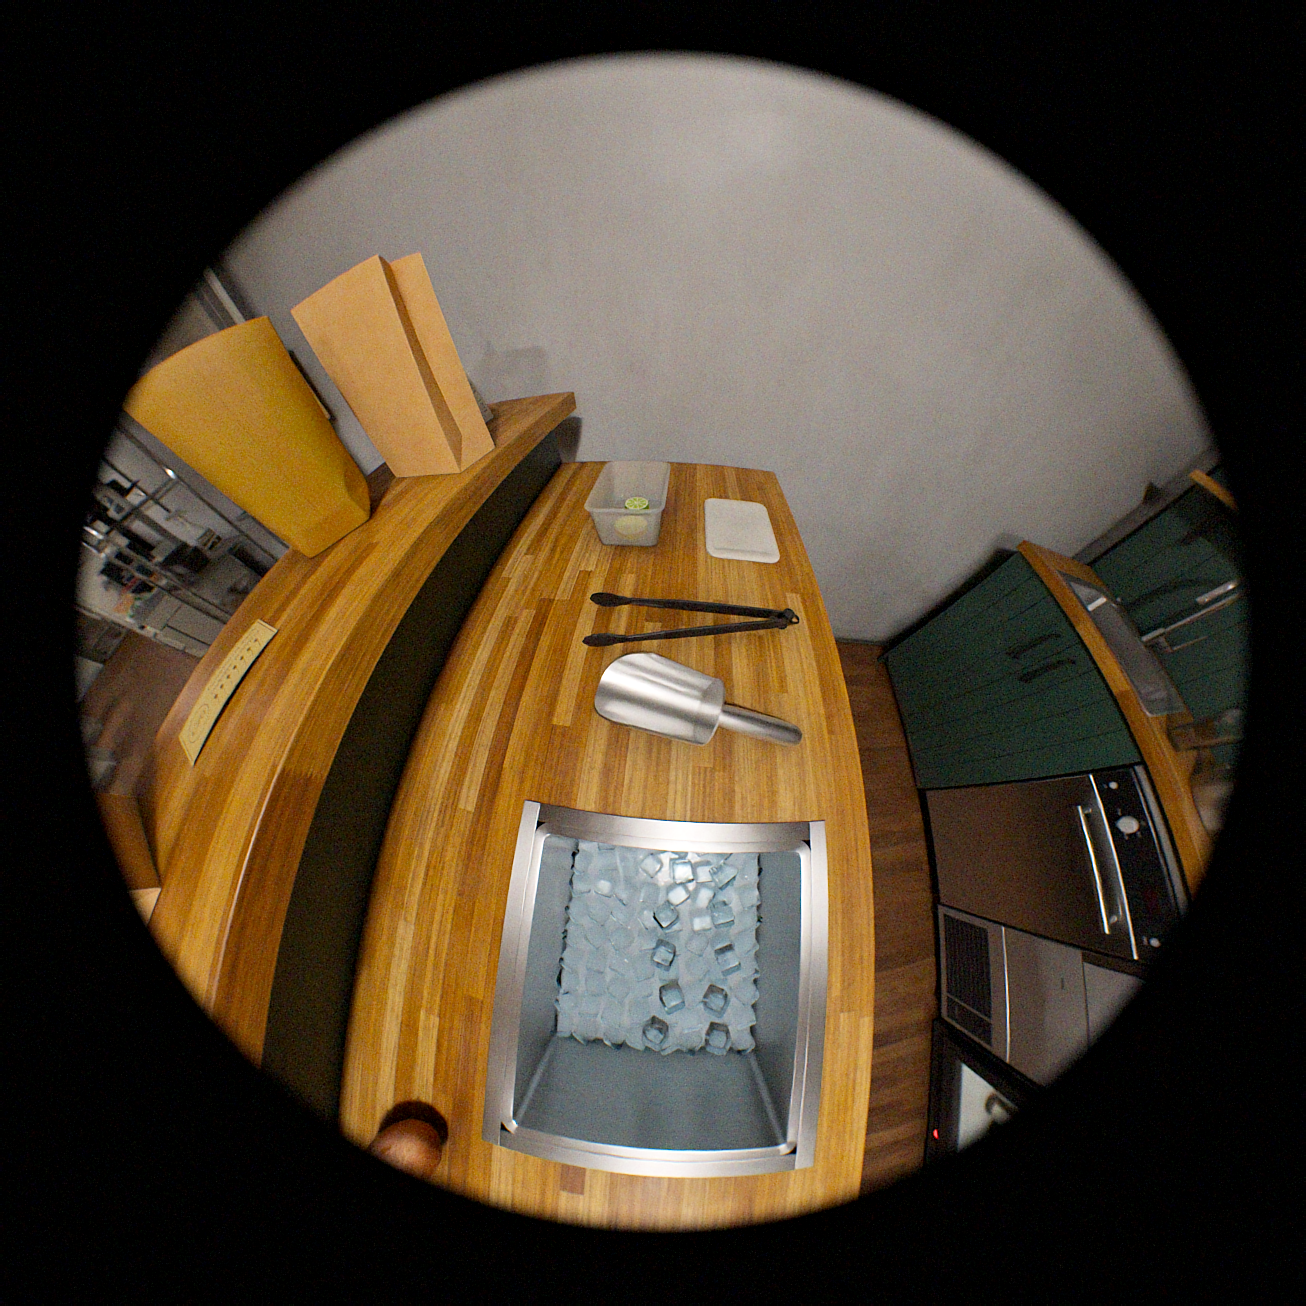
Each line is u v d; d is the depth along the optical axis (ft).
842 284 0.933
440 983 0.438
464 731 0.864
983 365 1.011
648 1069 0.475
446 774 0.781
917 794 3.141
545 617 1.126
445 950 0.494
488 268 0.923
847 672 4.235
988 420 1.295
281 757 0.314
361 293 0.336
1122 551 1.313
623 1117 0.306
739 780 0.806
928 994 1.682
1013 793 1.707
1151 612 1.064
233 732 0.318
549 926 0.680
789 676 0.993
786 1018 0.465
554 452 1.771
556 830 0.717
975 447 1.510
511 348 1.387
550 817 0.733
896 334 1.077
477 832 0.695
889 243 0.675
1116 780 0.855
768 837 0.708
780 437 1.915
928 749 2.975
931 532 2.387
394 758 0.749
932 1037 1.352
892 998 1.756
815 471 2.124
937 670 3.007
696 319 1.257
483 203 0.613
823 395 1.561
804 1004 0.444
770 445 1.991
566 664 1.014
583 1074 0.431
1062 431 1.082
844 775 0.798
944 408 1.358
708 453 2.132
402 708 0.800
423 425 0.697
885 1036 1.501
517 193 0.605
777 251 0.860
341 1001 0.319
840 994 0.448
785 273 0.954
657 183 0.617
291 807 0.313
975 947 1.486
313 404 0.431
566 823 0.727
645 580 1.234
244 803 0.253
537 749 0.847
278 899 0.235
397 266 0.346
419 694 0.883
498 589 1.213
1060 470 1.325
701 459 2.188
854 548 2.800
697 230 0.816
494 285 1.016
